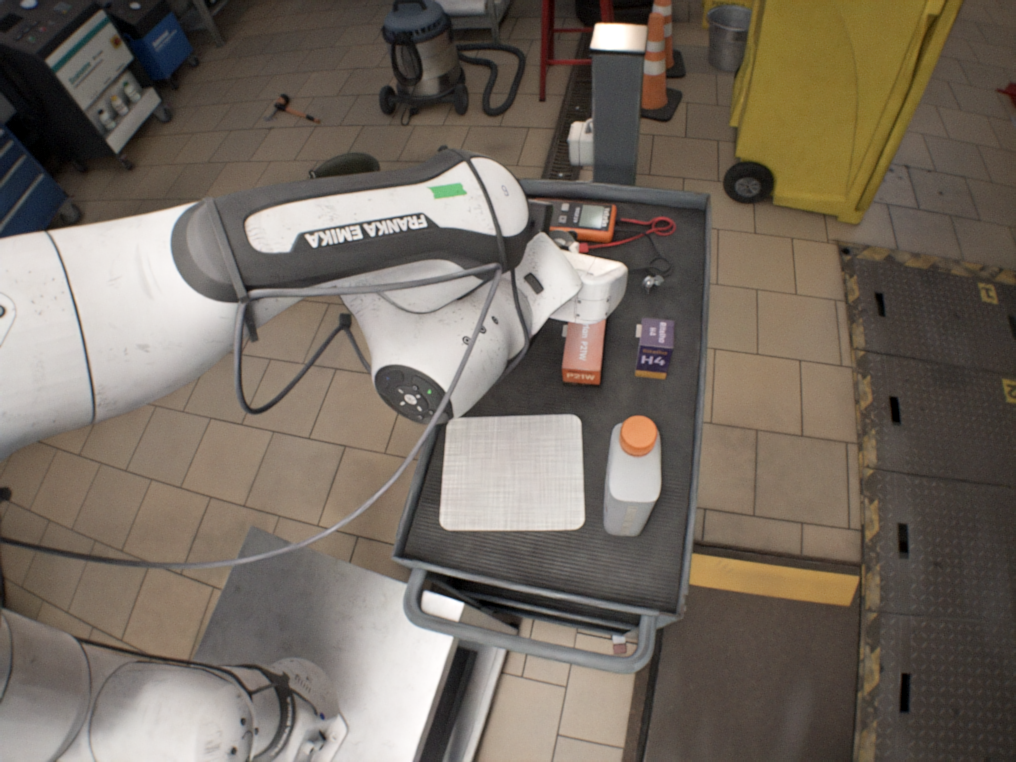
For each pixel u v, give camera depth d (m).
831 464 1.581
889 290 1.846
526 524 0.805
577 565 0.768
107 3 2.745
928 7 1.236
